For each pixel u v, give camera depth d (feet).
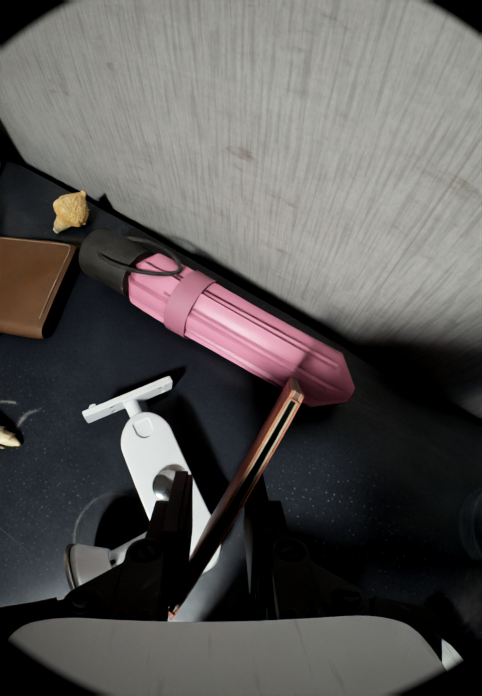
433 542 0.737
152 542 0.336
